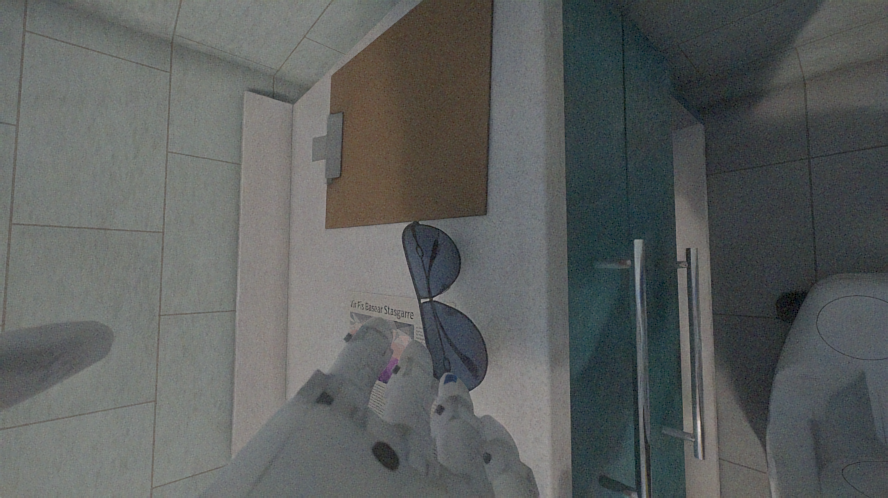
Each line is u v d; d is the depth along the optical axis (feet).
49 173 1.560
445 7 1.140
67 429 1.561
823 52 1.962
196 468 1.855
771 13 1.665
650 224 1.467
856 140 2.074
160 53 1.833
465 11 1.070
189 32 1.793
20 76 1.517
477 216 1.015
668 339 1.546
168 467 1.781
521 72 0.920
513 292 0.912
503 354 0.928
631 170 1.362
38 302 1.522
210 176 1.953
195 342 1.876
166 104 1.840
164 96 1.836
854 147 2.078
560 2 0.938
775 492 1.493
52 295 1.550
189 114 1.903
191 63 1.918
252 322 2.006
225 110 2.014
